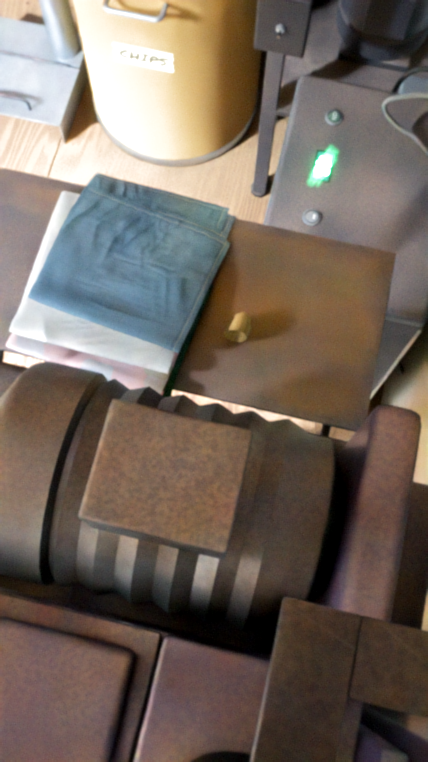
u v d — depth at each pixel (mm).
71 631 516
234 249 758
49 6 1625
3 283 745
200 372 720
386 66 1494
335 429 1609
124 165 1790
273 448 513
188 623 610
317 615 288
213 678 482
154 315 717
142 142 1720
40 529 494
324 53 1512
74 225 744
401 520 479
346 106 1137
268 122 1509
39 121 1729
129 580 505
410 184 1100
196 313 722
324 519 492
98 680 494
